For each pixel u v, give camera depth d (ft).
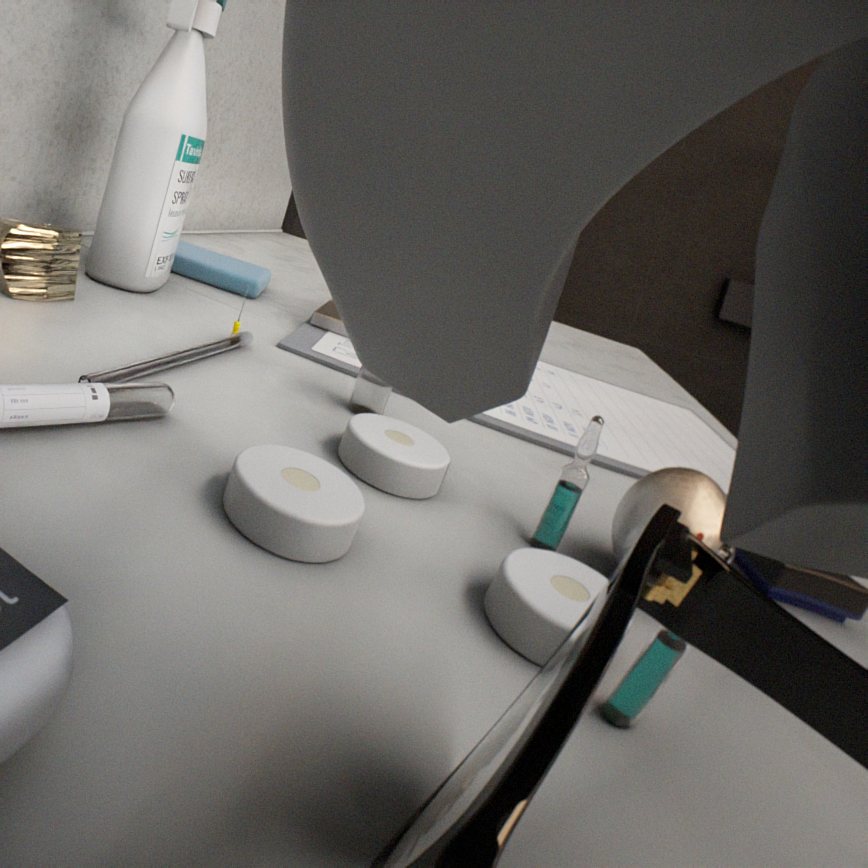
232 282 1.423
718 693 0.324
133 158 1.169
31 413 0.568
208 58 1.970
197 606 0.401
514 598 0.413
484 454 0.805
